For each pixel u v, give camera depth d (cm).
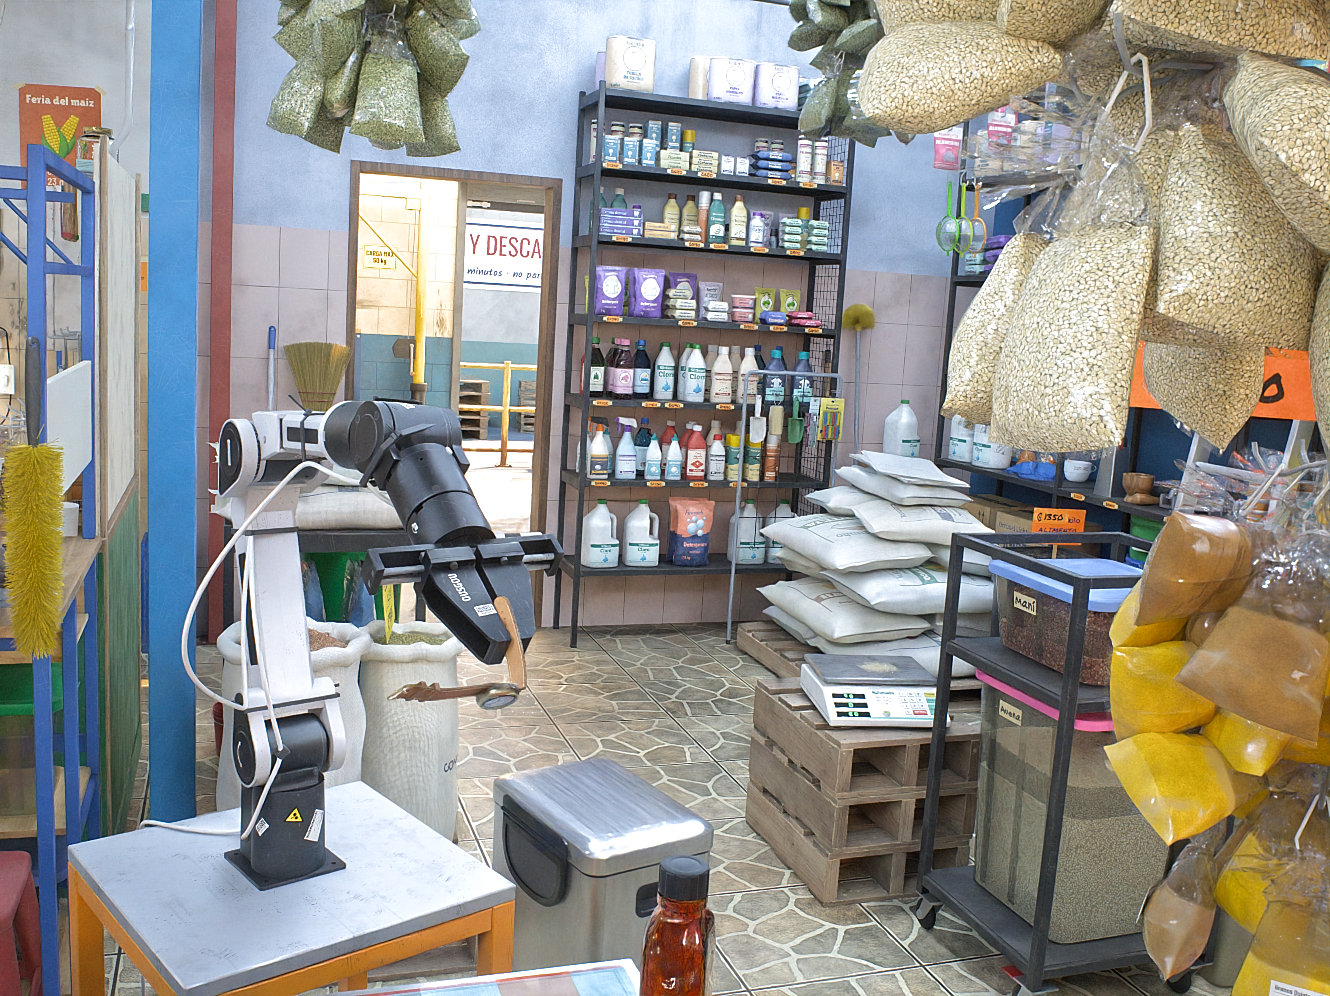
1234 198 46.1
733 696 487.5
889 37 52.6
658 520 558.3
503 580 87.7
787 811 338.7
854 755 339.6
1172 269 46.0
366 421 95.1
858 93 52.4
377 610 380.7
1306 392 106.1
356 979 142.4
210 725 418.8
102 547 282.4
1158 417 506.4
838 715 319.2
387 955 110.1
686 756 418.7
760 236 543.9
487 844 341.3
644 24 545.6
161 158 260.1
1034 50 49.7
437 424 96.3
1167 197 47.3
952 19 53.8
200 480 514.3
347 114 261.9
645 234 526.8
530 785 226.2
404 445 94.2
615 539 548.7
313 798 116.7
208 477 515.2
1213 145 47.2
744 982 278.1
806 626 518.4
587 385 525.6
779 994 273.9
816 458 564.3
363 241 870.4
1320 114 37.3
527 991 99.0
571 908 207.0
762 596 608.9
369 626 302.0
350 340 525.1
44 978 202.7
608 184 551.8
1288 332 47.0
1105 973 290.2
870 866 332.1
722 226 537.7
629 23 543.4
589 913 203.3
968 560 487.7
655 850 207.2
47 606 186.6
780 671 512.7
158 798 280.7
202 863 118.6
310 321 518.8
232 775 260.3
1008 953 268.7
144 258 493.6
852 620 478.9
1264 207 46.2
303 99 246.1
